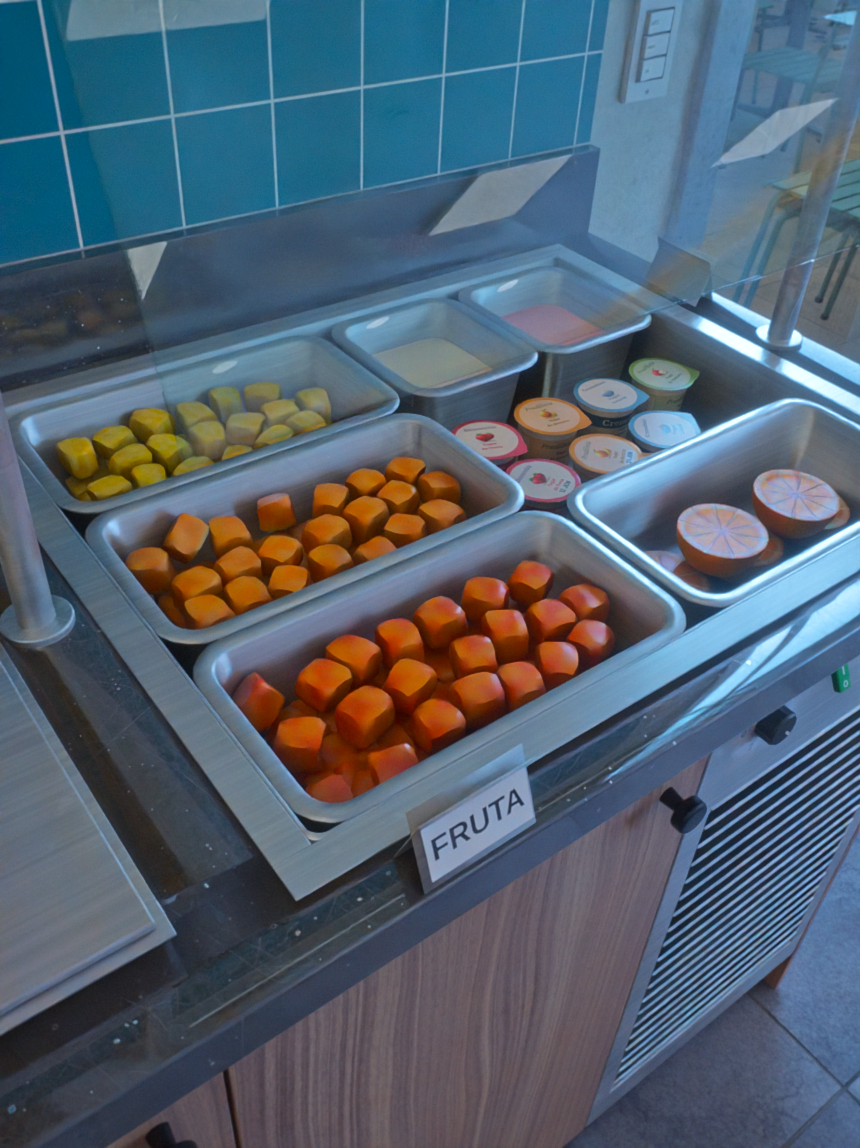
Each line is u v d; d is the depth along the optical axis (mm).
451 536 795
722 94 1299
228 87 925
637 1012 1095
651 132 1282
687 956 1095
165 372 967
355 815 590
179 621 780
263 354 1012
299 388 1054
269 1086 646
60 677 658
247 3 895
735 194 4083
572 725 644
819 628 729
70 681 656
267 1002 501
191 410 950
